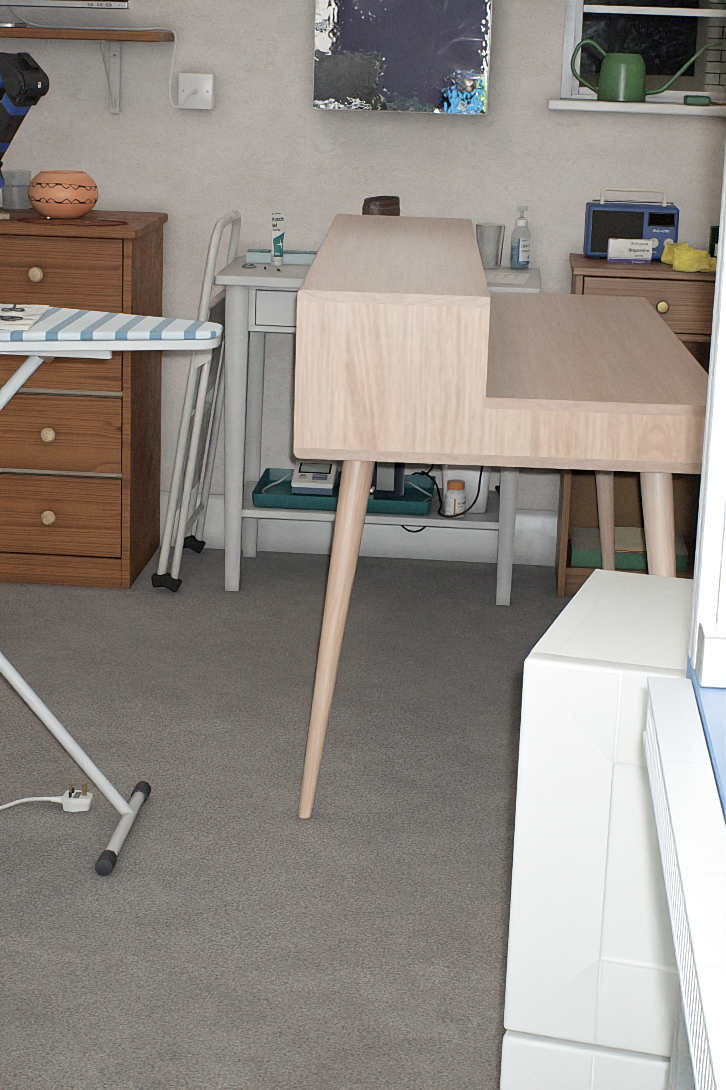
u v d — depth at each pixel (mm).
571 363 3648
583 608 2043
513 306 4387
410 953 3001
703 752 1254
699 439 3283
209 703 4080
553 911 1921
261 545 5275
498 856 3367
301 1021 2784
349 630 4607
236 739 3879
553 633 1954
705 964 965
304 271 4807
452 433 3295
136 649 4415
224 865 3295
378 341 3263
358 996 2862
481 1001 2859
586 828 1892
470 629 4645
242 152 5054
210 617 4672
